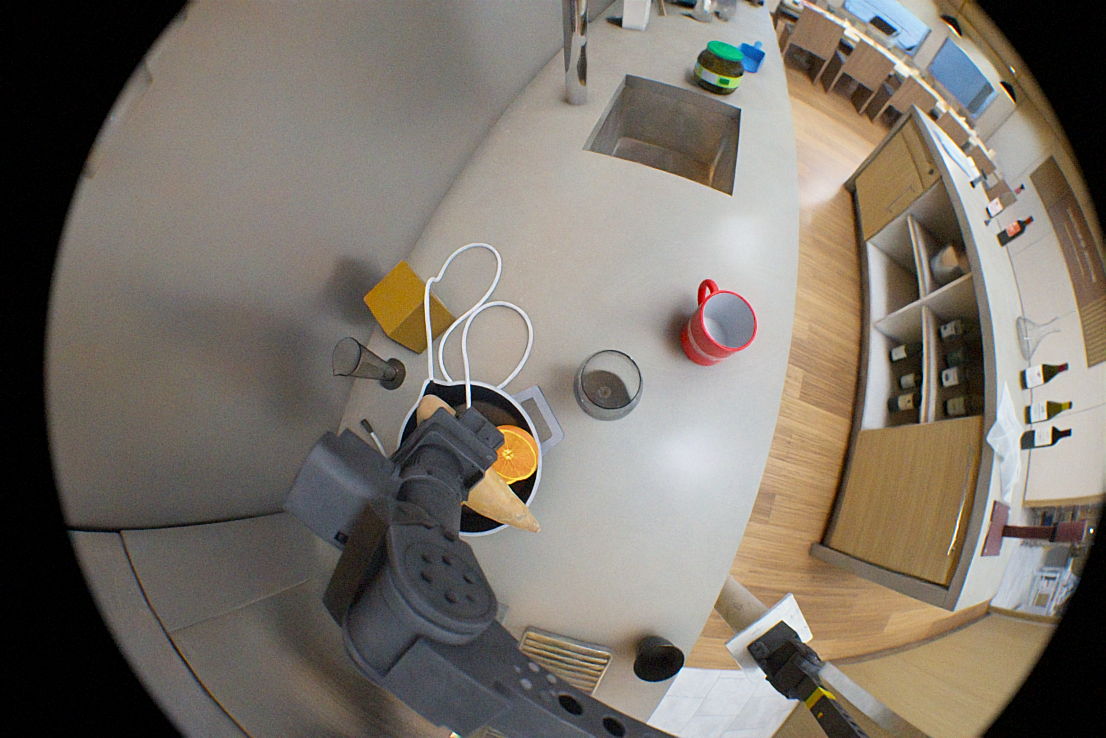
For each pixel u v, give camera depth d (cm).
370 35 20.1
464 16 30.7
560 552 43.0
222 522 21.4
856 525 101.8
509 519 33.7
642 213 52.8
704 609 40.8
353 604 12.2
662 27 69.6
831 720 17.3
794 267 51.2
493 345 48.6
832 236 156.6
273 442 31.5
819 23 122.6
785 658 39.7
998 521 36.7
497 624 14.3
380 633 10.0
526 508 35.0
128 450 8.2
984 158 102.0
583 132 56.9
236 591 14.8
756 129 58.5
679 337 48.7
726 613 65.4
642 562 42.6
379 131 32.0
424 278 50.8
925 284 95.4
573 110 58.5
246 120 13.3
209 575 13.3
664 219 52.6
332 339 39.8
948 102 131.0
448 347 48.5
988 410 49.2
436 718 8.7
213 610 10.3
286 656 12.8
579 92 55.4
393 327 38.7
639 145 83.5
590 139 58.6
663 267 50.9
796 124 177.5
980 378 79.0
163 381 13.4
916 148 85.9
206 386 19.6
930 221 97.8
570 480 44.9
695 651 116.2
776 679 35.0
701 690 110.6
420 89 34.1
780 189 54.8
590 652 39.3
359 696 14.0
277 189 21.8
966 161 70.8
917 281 136.7
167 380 14.0
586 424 46.4
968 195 62.7
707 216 52.9
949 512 55.8
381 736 11.0
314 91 19.0
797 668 33.1
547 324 49.1
